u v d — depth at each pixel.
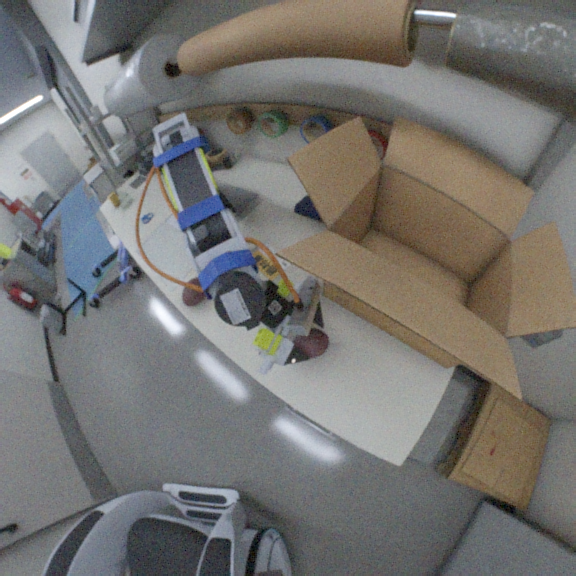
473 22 0.069
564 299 0.141
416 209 0.460
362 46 0.154
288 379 0.448
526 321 0.198
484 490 0.538
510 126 0.210
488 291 0.361
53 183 3.333
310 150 0.286
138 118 1.024
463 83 0.213
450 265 0.507
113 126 1.364
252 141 0.788
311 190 0.302
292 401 0.425
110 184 1.517
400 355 0.446
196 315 0.532
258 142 0.777
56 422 0.798
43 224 3.257
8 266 0.998
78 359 1.301
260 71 0.456
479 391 0.940
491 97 0.196
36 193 2.958
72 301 1.563
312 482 0.896
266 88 0.517
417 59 0.229
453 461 0.722
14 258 1.042
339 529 0.703
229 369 1.246
